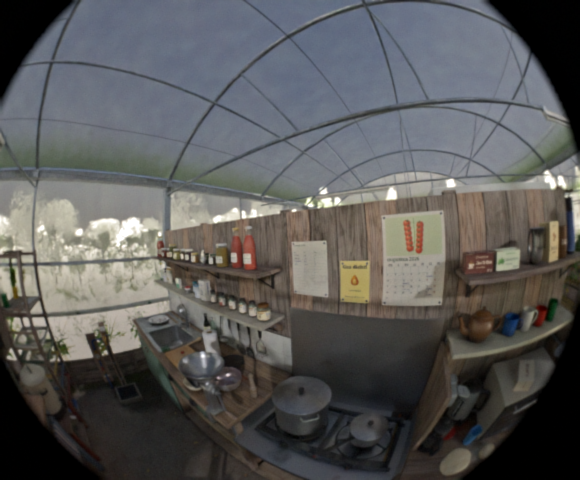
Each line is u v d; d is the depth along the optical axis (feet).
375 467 0.850
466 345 1.323
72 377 2.511
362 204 2.792
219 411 2.215
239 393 2.821
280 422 2.025
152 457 1.450
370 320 2.657
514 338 0.755
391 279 2.508
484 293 1.556
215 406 2.248
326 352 3.085
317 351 3.196
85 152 4.056
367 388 2.526
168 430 2.871
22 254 1.885
